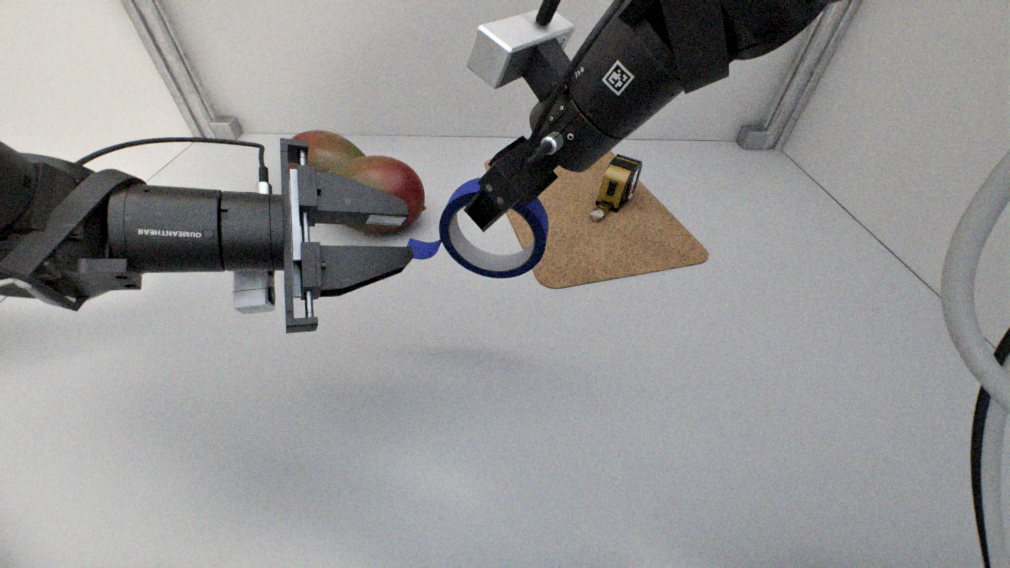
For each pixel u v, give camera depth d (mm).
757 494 346
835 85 688
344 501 337
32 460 357
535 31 246
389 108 798
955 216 506
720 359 447
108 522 323
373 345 452
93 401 398
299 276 304
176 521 325
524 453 368
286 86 769
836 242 602
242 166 735
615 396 412
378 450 368
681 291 522
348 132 833
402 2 675
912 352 458
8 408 392
